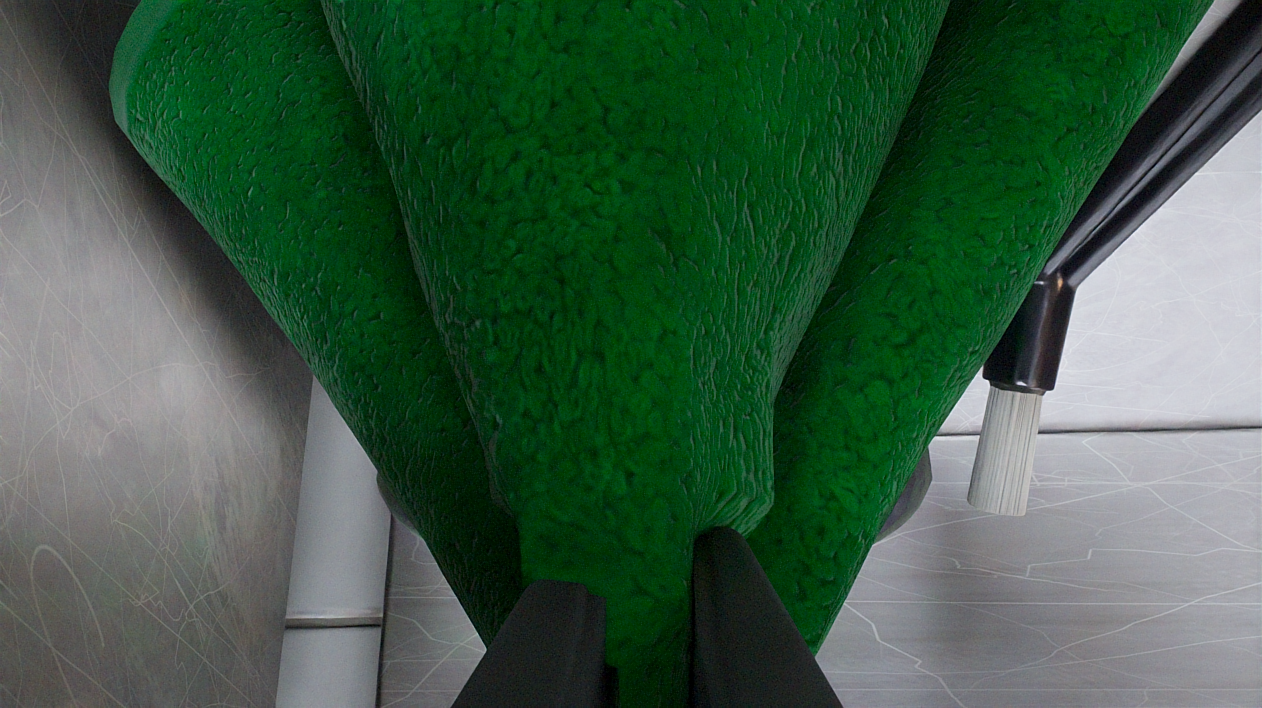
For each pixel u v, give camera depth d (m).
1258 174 0.341
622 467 0.088
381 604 0.462
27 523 0.264
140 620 0.313
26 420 0.264
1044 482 0.438
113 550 0.300
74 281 0.285
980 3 0.124
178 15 0.147
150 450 0.321
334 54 0.138
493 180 0.093
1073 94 0.115
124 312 0.309
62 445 0.278
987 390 0.426
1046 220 0.115
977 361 0.114
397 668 0.424
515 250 0.091
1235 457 0.438
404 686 0.422
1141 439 0.442
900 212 0.115
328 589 0.465
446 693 0.420
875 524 0.109
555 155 0.092
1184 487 0.435
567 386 0.090
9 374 0.259
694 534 0.094
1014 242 0.114
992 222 0.113
